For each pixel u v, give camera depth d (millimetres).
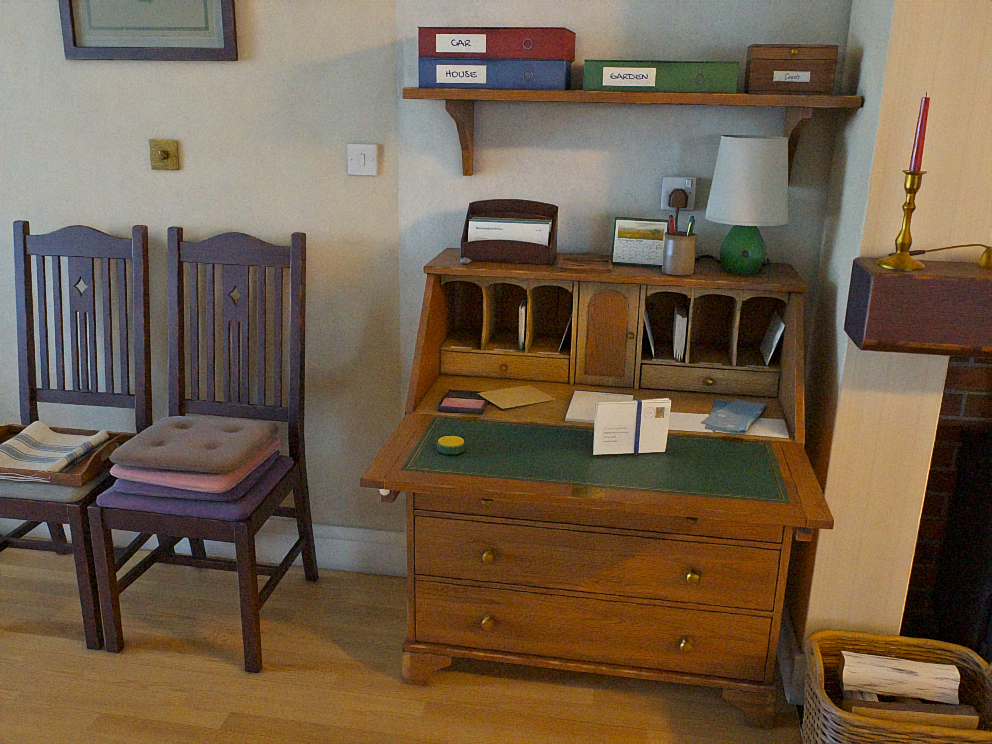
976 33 1795
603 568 2179
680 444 1980
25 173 2699
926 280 1780
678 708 2287
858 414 2064
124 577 2495
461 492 1762
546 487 1764
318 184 2554
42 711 2236
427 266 2268
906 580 2164
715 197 2186
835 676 2170
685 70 2049
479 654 2297
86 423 2926
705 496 1736
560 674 2411
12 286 2822
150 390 2707
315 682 2363
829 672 2172
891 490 2104
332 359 2708
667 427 1917
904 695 2025
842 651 2086
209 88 2525
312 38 2435
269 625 2606
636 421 1896
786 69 2059
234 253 2571
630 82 2079
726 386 2295
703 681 2209
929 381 2014
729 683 2199
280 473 2510
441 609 2292
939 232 1918
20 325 2705
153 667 2411
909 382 2023
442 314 2404
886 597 2185
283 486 2515
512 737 2176
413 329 2635
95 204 2690
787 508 1692
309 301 2665
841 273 2106
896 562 2154
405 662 2344
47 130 2646
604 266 2271
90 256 2648
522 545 2198
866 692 2048
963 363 2363
